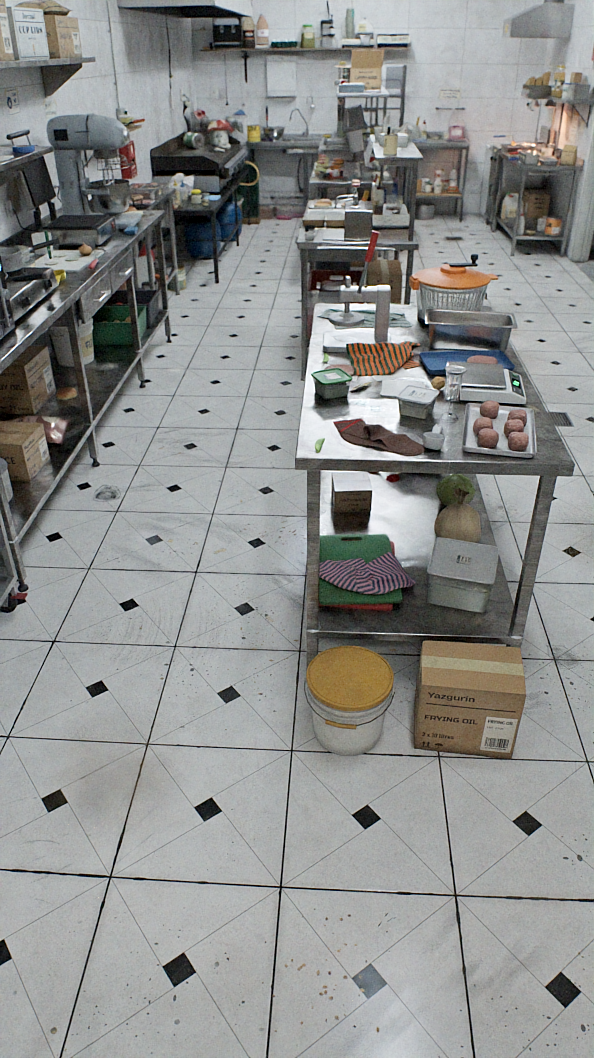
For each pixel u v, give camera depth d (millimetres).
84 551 3195
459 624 2414
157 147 7068
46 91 4392
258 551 3186
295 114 8897
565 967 1734
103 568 3091
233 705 2450
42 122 4386
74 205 4396
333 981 1717
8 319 2707
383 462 2010
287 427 4198
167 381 4781
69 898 1890
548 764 2236
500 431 2136
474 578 2399
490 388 2296
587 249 7274
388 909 1863
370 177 6358
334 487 2958
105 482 3693
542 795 2143
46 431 3475
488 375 2343
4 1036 1615
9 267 3146
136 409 4422
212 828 2064
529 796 2141
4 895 1896
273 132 8666
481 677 2157
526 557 2198
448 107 8753
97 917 1848
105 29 5452
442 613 2461
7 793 2161
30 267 3322
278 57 8486
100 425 4242
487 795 2146
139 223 4582
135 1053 1589
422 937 1802
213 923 1836
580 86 6657
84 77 5059
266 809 2115
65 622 2804
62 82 4361
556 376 4815
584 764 2233
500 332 2642
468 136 8911
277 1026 1635
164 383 4753
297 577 3030
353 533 2863
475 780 2191
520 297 6305
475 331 2655
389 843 2020
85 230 3968
